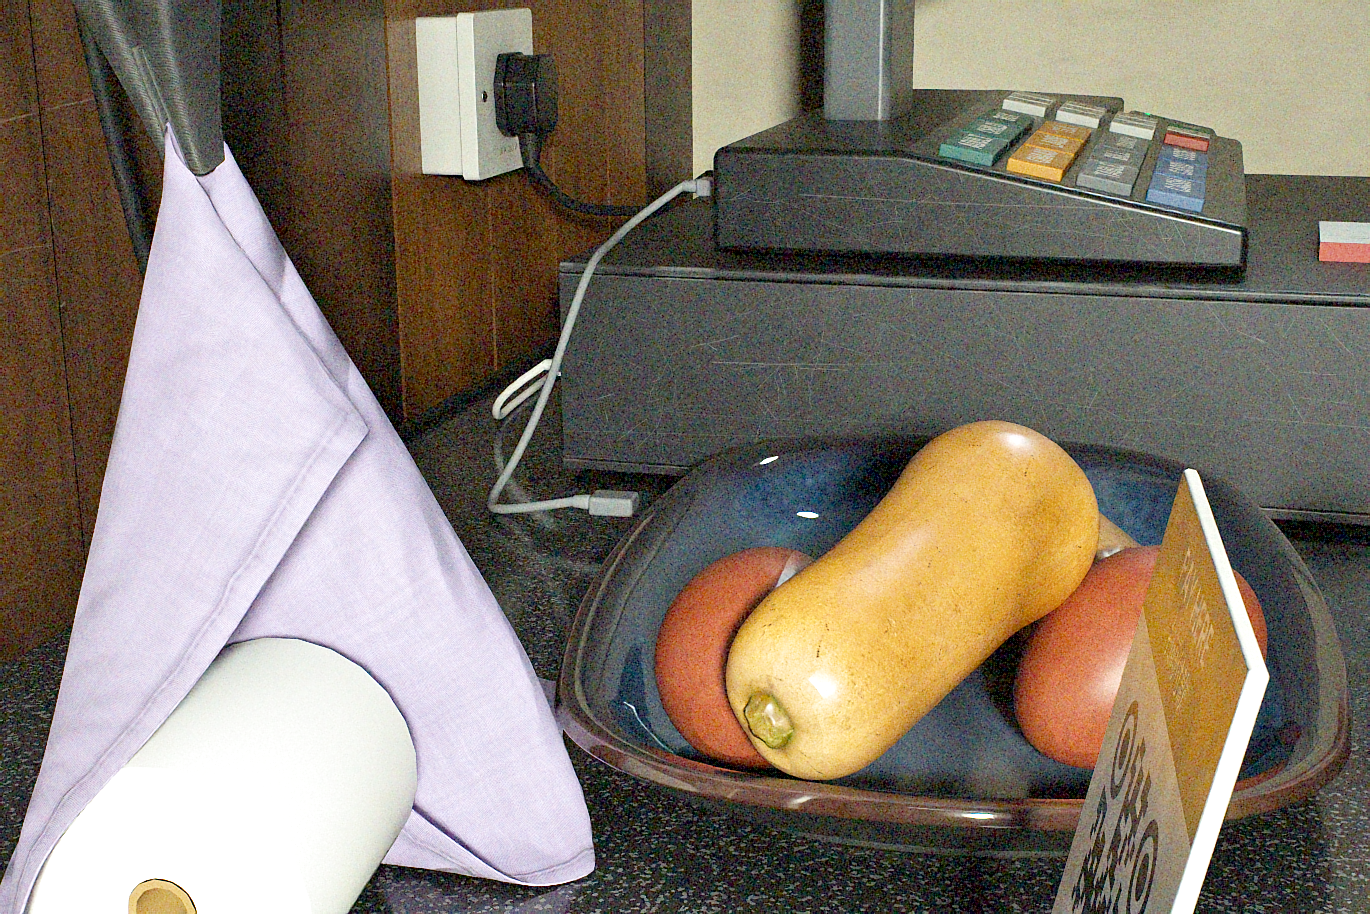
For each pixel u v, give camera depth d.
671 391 0.815
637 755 0.462
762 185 0.802
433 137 0.966
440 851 0.470
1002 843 0.446
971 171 0.776
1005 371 0.771
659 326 0.808
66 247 0.673
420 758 0.496
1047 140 0.864
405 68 0.944
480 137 0.961
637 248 0.848
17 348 0.649
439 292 1.005
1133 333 0.752
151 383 0.426
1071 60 1.387
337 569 0.474
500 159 0.990
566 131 1.185
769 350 0.797
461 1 1.008
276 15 0.811
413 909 0.462
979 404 0.778
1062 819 0.429
